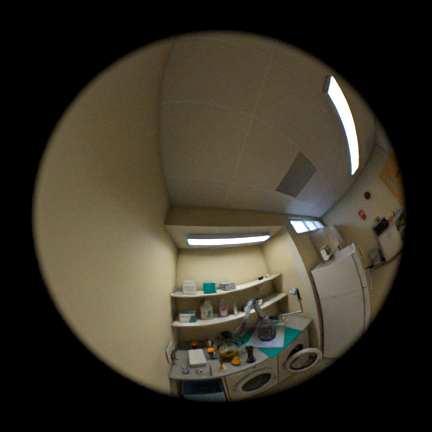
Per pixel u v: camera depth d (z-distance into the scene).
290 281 0.805
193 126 0.384
